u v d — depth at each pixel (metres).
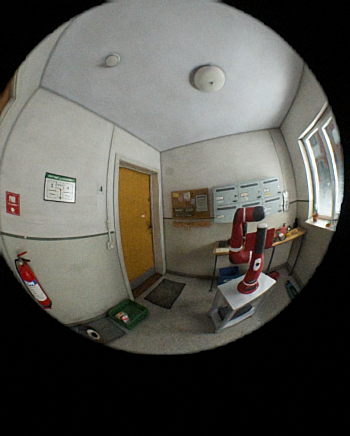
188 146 1.788
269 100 0.574
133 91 0.733
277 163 0.957
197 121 1.195
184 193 1.669
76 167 0.707
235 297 0.265
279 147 0.942
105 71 0.465
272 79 0.311
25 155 0.274
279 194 0.754
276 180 0.802
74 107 0.653
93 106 0.788
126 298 0.644
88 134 0.828
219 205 1.171
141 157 1.543
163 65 0.505
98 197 0.865
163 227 1.748
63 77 0.321
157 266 1.505
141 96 0.804
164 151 2.025
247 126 1.153
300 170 0.577
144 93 0.773
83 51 0.206
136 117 1.089
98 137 0.935
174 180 1.813
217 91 0.713
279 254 0.585
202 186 1.555
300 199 0.559
